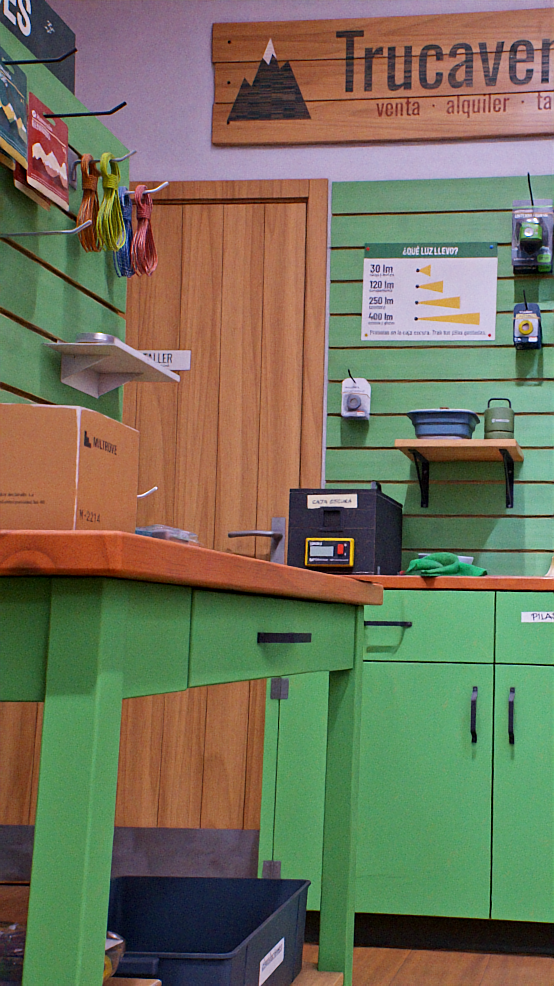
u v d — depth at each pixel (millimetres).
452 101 3409
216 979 1379
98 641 916
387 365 3370
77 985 894
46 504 938
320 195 3451
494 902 2687
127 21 3589
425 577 2772
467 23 3423
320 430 3388
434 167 3424
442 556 2892
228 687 3367
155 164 3540
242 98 3495
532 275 3336
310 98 3468
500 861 2694
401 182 3413
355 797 1799
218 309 3475
